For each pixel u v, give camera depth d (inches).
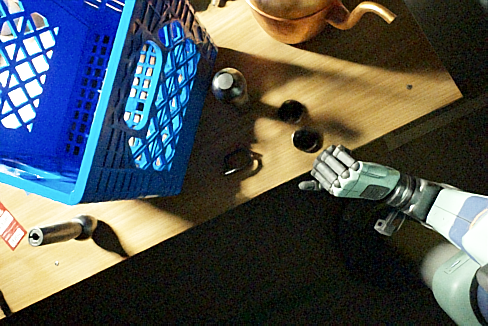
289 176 21.69
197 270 57.57
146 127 16.08
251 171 22.31
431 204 18.37
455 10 31.41
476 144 48.99
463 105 49.77
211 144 23.13
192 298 57.40
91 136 12.71
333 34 21.72
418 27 20.52
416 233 35.27
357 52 21.27
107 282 61.47
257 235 55.58
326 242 52.91
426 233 33.68
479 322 20.79
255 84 22.71
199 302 57.06
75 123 25.90
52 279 25.32
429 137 50.55
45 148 24.47
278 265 54.40
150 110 16.04
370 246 46.18
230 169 21.82
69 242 25.22
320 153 21.34
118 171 14.63
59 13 22.67
